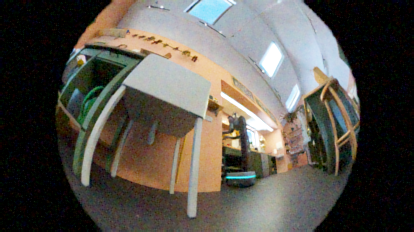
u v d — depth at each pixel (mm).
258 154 2542
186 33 1863
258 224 151
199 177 885
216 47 2290
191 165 380
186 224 185
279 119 4827
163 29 1594
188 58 1798
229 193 775
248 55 2503
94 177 146
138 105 442
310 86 3140
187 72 569
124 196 211
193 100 506
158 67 448
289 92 3941
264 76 3036
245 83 3137
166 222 166
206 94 587
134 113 520
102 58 250
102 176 230
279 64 2998
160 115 518
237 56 2556
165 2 912
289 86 3721
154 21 1313
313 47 1048
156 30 1540
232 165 2462
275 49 2626
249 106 2949
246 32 2079
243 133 1616
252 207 336
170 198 451
